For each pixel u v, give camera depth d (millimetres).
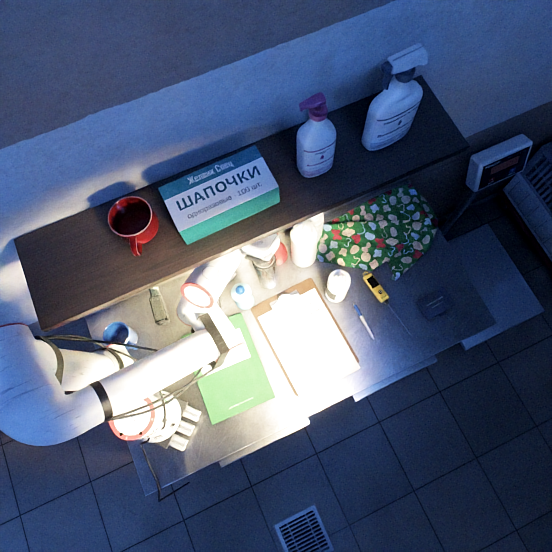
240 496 2127
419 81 1119
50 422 815
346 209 1639
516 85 1423
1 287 1164
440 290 1530
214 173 963
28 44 631
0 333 849
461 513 2098
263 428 1416
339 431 2210
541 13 1122
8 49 625
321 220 1455
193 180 958
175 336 1505
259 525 2090
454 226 2531
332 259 1577
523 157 1751
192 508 2114
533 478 2140
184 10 689
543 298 2402
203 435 1411
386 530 2079
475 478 2142
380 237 1593
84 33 652
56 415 822
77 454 2189
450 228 2527
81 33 650
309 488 2135
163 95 823
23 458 2185
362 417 2229
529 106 1622
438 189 2022
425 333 1501
